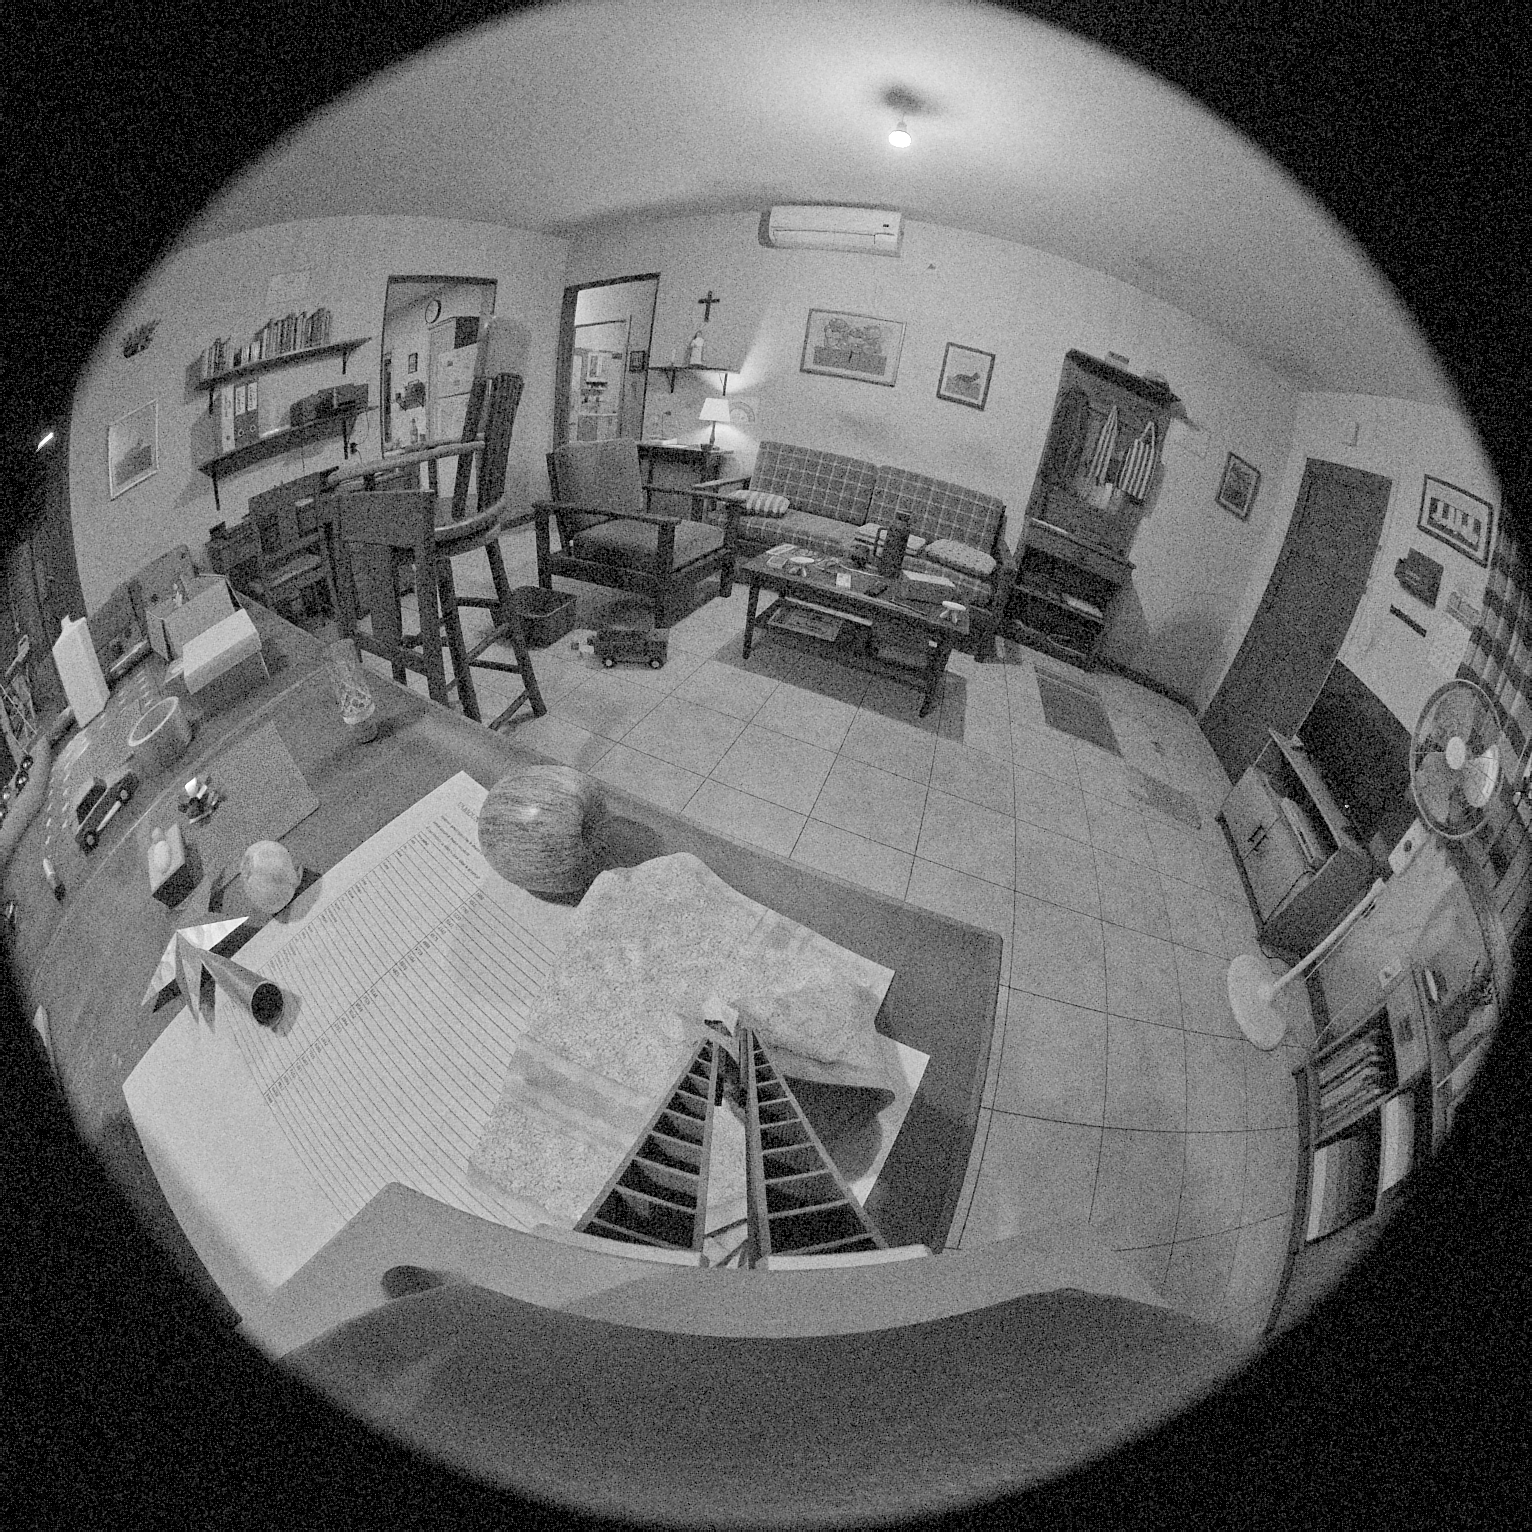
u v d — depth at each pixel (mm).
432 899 255
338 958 204
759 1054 123
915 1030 241
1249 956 1050
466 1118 164
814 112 668
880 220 1568
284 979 178
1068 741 1978
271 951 186
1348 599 1036
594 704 1703
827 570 1891
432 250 1356
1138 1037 899
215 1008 136
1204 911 1247
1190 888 1333
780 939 274
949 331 2039
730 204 1722
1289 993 919
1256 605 1906
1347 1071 440
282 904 201
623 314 3702
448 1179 135
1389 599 724
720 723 1712
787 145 973
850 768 1617
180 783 245
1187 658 2499
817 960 266
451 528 894
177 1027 106
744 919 282
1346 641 1073
